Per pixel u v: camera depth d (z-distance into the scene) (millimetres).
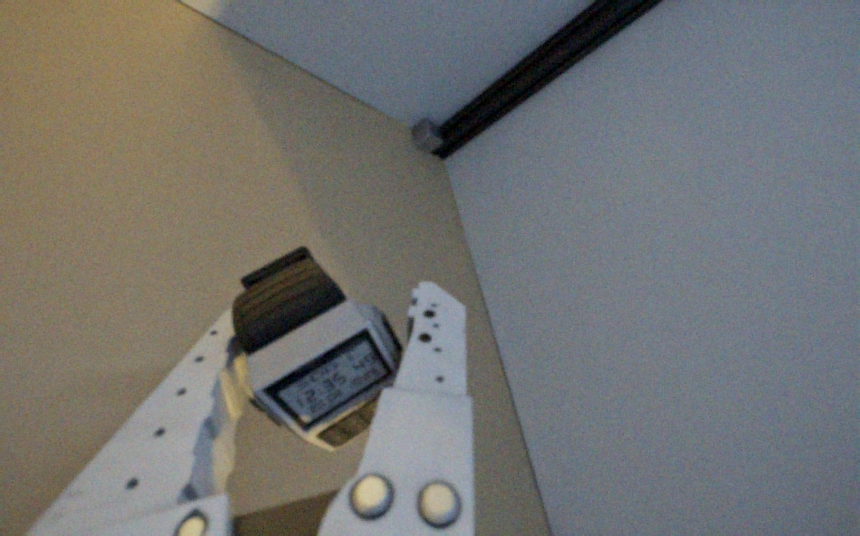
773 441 288
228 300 237
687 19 353
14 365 160
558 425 395
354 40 364
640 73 376
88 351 179
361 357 94
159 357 199
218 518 54
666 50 362
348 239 336
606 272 378
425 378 86
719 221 323
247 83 318
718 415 311
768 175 305
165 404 78
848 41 282
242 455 210
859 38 278
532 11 379
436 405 68
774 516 283
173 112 258
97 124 220
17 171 185
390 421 65
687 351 328
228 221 258
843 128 279
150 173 232
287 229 291
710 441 312
